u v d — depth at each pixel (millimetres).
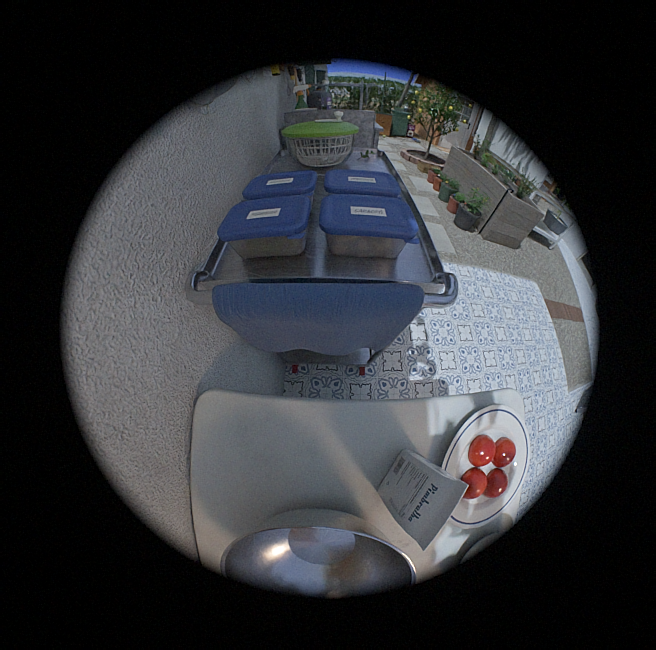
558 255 1611
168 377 250
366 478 245
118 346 155
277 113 507
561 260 1567
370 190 300
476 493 185
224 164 322
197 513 202
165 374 244
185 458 254
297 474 250
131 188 126
